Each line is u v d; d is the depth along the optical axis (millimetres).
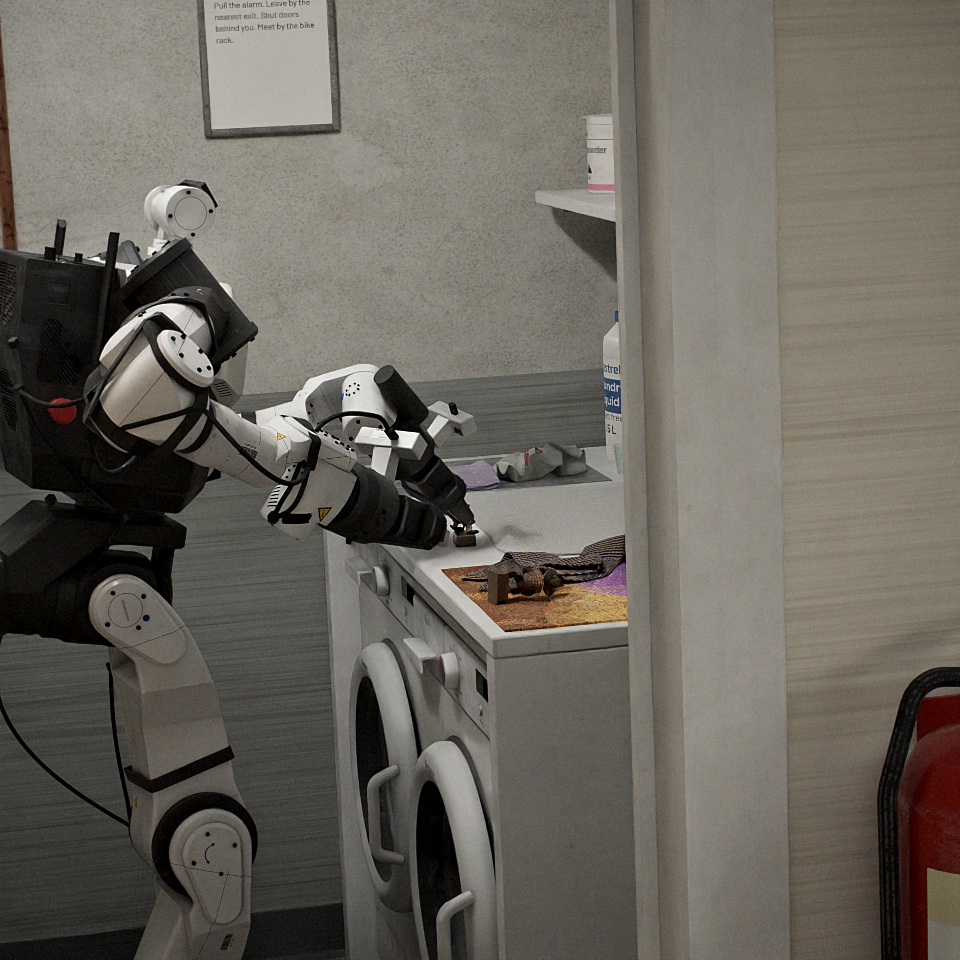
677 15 1806
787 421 1892
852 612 1931
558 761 3193
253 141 4276
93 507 3179
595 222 4441
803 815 1951
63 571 3147
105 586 3154
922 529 1933
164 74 4222
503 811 3187
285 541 4408
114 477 3117
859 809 1961
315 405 3580
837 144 1864
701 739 1907
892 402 1909
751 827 1930
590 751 3201
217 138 4261
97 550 3234
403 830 3940
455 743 3613
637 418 1933
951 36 1870
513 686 3162
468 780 3435
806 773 1945
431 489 3606
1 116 4102
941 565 1942
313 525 2910
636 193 1903
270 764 4471
